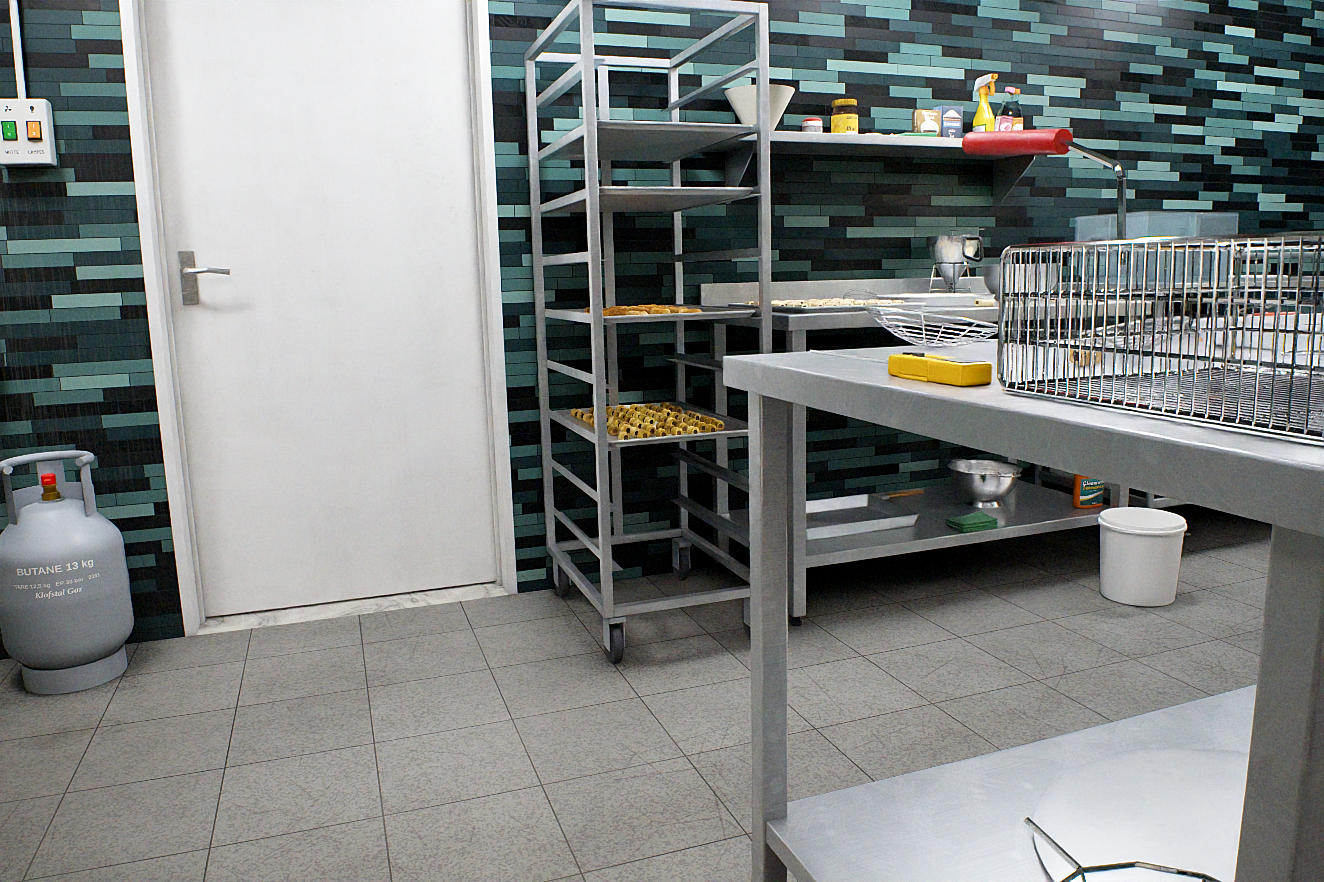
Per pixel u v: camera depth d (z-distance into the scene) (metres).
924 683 2.223
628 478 3.017
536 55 2.590
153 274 2.471
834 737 1.977
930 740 1.950
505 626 2.668
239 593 2.785
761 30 2.231
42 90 2.319
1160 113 3.538
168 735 2.042
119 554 2.342
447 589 3.001
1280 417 0.629
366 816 1.719
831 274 3.156
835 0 3.017
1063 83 3.365
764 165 2.285
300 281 2.717
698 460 2.835
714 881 1.511
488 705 2.170
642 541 3.065
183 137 2.557
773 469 1.251
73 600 2.221
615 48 2.800
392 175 2.761
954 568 3.074
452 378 2.908
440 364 2.889
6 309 2.364
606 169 2.788
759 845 1.347
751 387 1.192
